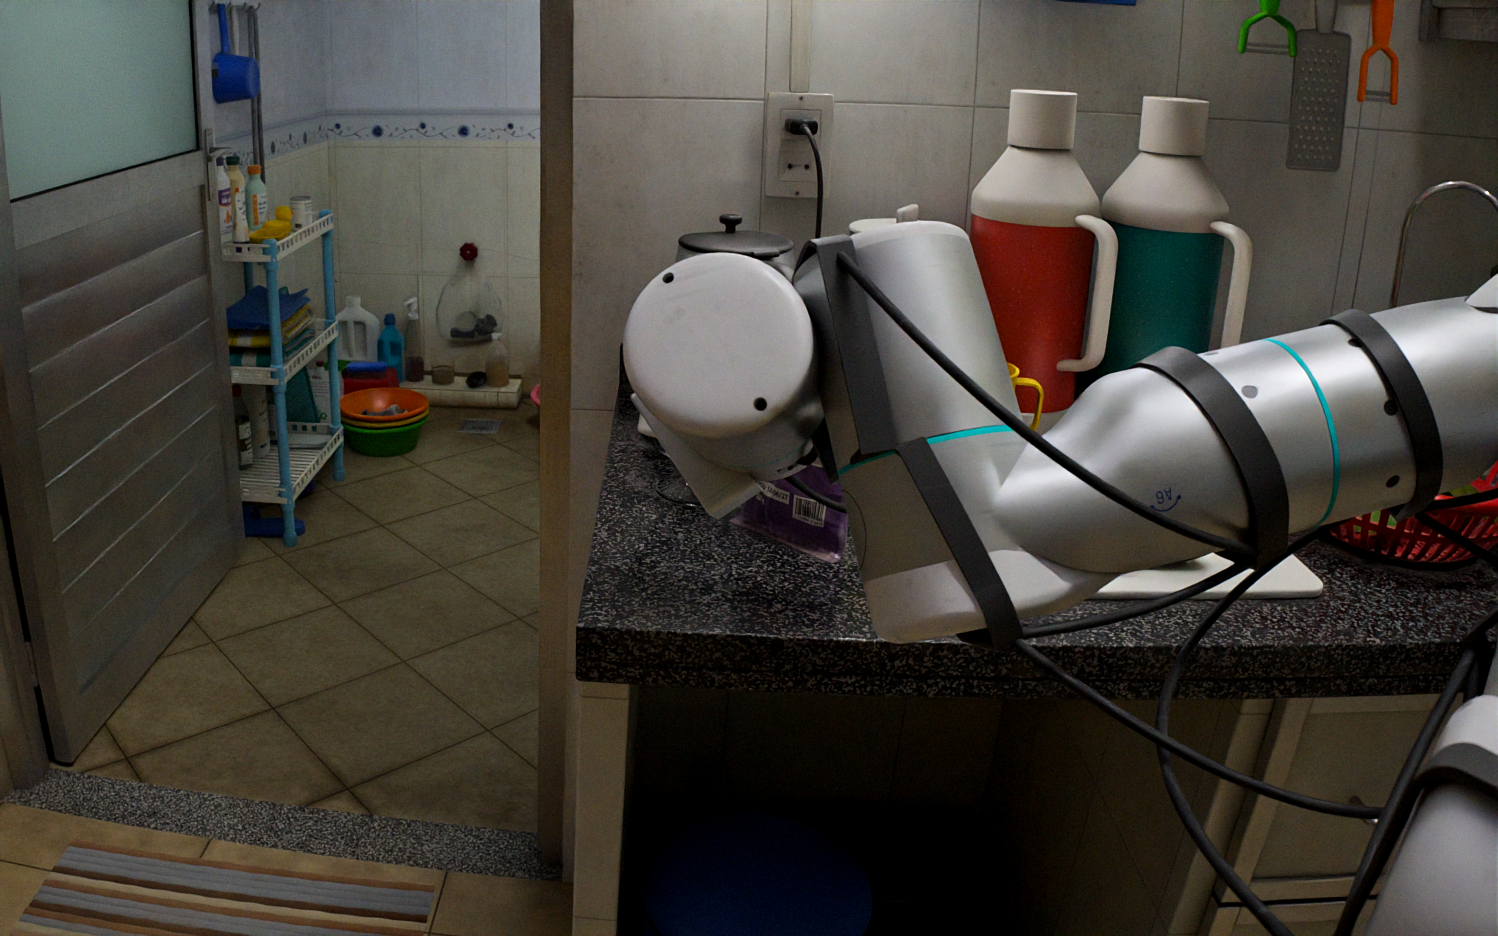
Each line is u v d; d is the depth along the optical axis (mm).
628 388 1372
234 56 2818
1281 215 1214
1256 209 1218
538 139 3704
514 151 3728
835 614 828
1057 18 1204
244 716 2069
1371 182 1183
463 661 2269
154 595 2253
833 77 1265
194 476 2450
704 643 810
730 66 1281
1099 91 1217
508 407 3807
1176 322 1110
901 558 514
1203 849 380
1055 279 1121
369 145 3801
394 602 2513
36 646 1824
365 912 1563
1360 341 487
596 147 1332
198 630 2381
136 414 2173
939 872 1497
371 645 2330
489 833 1749
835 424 561
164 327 2280
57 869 1624
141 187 2131
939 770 1483
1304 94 1116
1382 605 778
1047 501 495
